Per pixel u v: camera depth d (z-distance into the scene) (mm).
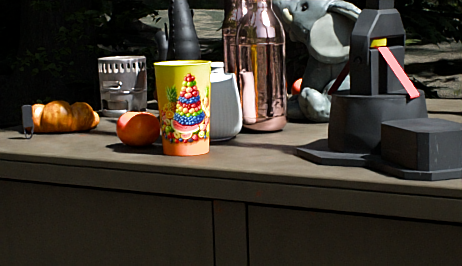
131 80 1756
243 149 1358
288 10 1635
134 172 1293
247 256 1260
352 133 1230
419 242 1129
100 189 1377
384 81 1252
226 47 1905
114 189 1374
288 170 1186
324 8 1606
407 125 1151
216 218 1275
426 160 1095
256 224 1245
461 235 1101
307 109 1602
